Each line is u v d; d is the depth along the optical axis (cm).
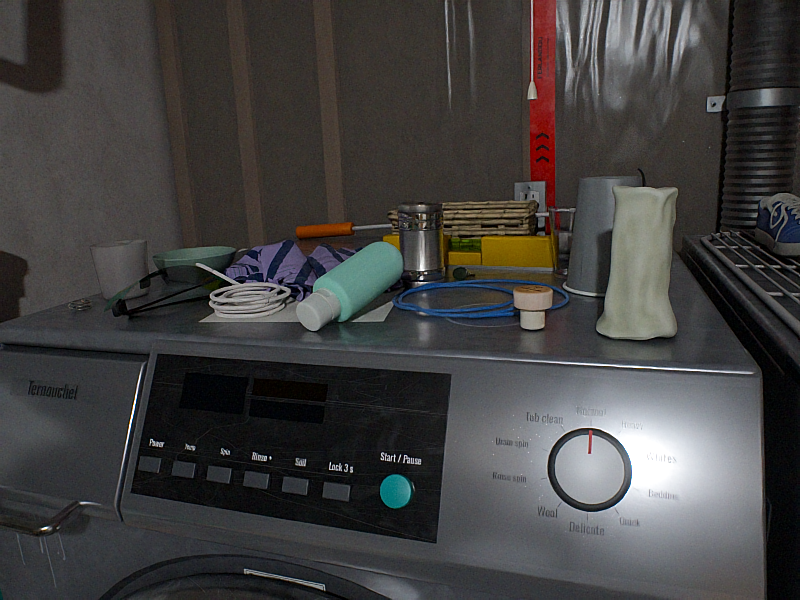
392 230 85.7
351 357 47.6
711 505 37.7
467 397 44.1
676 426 39.5
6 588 61.1
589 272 59.6
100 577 55.8
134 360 54.3
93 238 116.8
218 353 51.4
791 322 45.8
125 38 122.7
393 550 42.8
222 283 67.3
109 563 54.9
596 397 41.4
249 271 72.9
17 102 100.1
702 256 78.7
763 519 36.7
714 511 37.5
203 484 48.6
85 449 53.0
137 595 50.7
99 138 117.3
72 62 110.4
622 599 38.0
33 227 104.0
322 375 47.9
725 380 39.3
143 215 129.7
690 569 37.1
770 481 44.6
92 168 116.0
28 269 103.3
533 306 48.0
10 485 54.5
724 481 37.8
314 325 51.6
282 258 68.4
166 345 53.2
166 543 51.8
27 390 56.7
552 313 54.1
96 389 54.3
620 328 45.5
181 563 52.9
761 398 38.4
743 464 37.7
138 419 52.1
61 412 54.8
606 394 41.3
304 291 67.3
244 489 47.4
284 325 54.5
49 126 106.3
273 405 48.4
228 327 54.7
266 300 58.1
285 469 46.8
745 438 38.1
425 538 42.3
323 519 44.9
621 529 38.9
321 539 44.6
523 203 92.5
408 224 65.4
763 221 76.7
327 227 110.9
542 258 73.1
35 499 53.8
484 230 81.6
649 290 44.3
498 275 71.8
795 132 92.1
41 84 104.4
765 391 46.9
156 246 133.9
